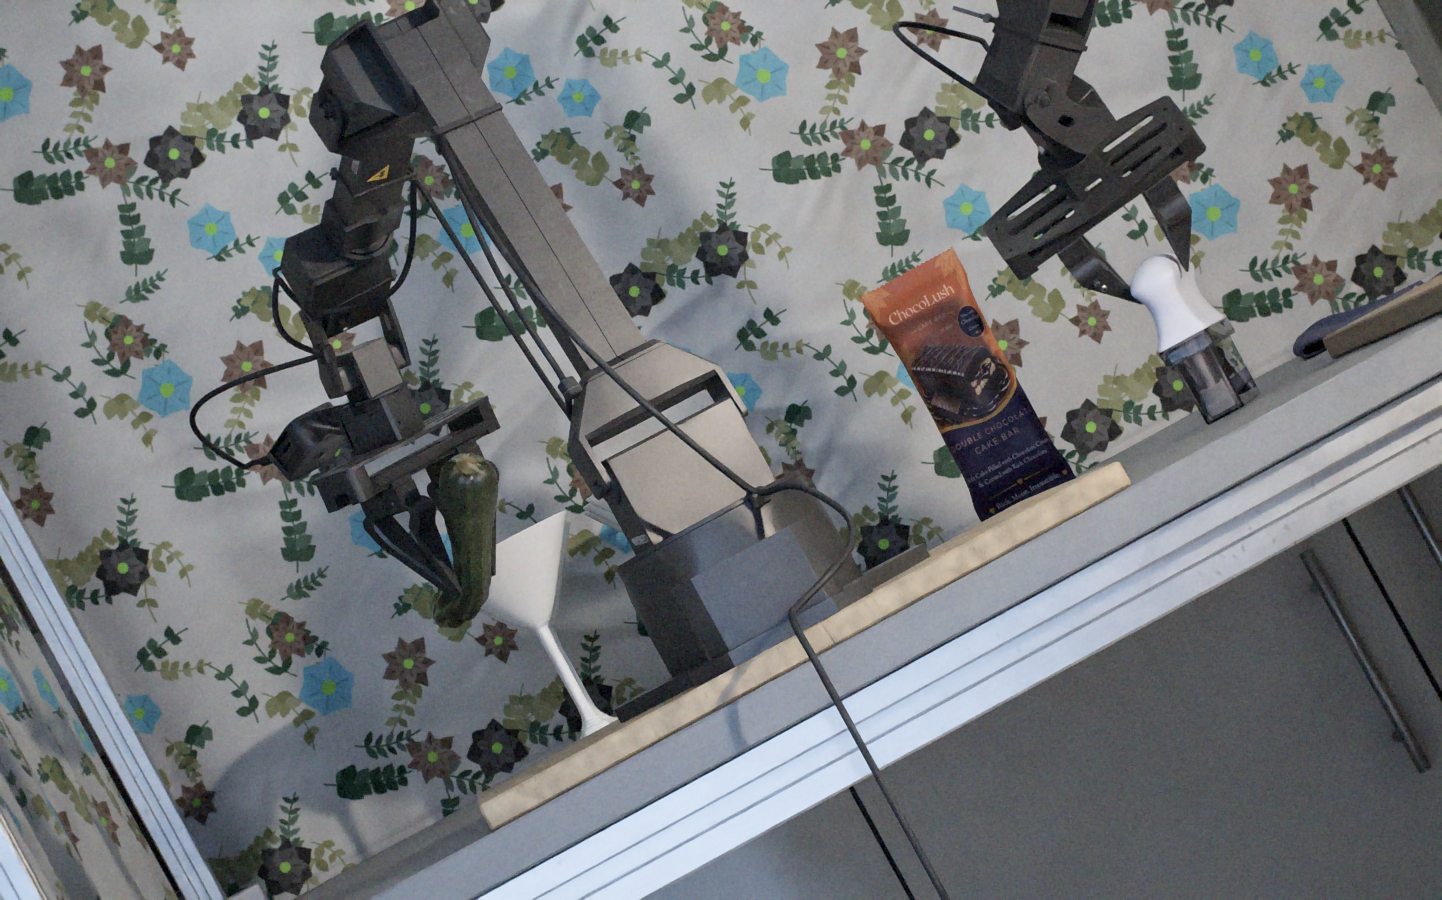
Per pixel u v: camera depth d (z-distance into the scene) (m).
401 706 3.534
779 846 3.653
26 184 3.554
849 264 3.591
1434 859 3.691
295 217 3.567
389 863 2.864
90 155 3.557
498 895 2.242
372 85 2.509
